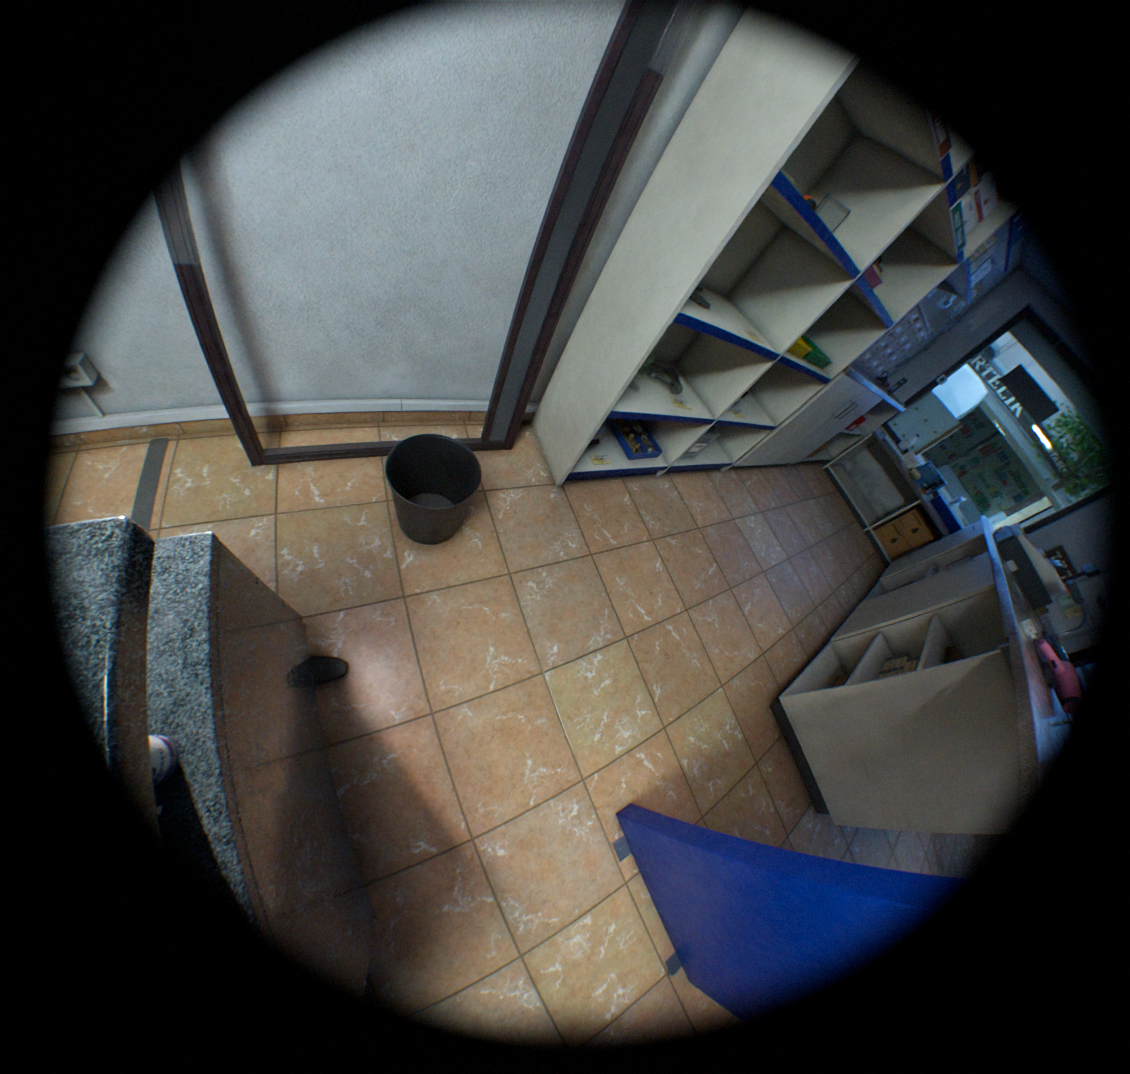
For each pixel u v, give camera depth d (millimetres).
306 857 327
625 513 1456
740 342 941
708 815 917
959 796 647
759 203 855
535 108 526
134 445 699
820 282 904
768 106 442
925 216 790
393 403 1091
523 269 874
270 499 850
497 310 963
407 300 822
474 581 1020
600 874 719
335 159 476
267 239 538
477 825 685
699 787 959
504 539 1139
